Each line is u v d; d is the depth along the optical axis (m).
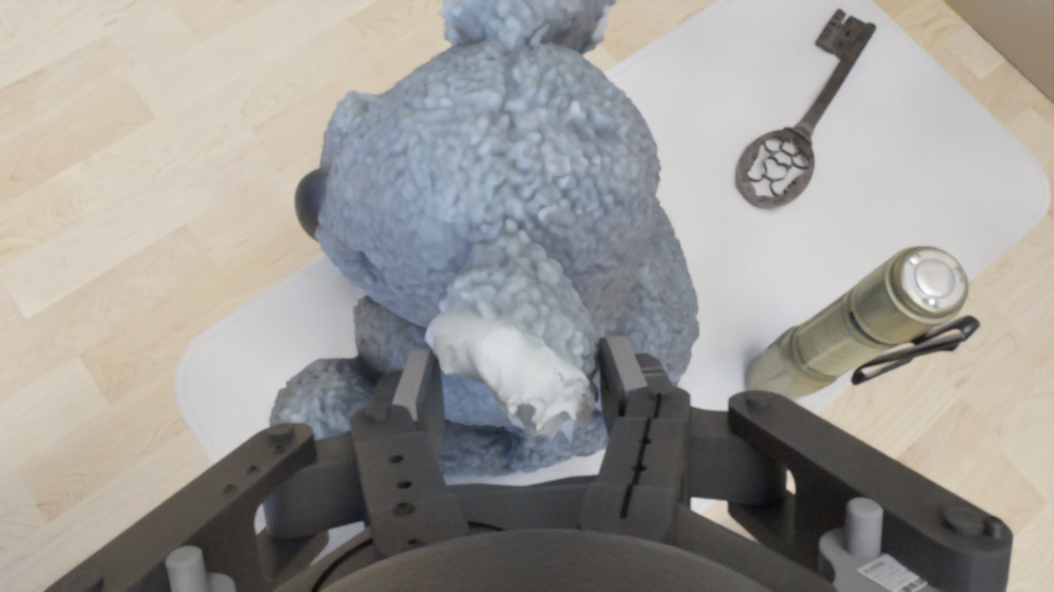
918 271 0.240
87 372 0.352
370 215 0.210
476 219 0.191
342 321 0.364
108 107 0.395
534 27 0.208
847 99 0.425
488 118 0.190
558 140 0.195
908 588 0.108
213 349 0.355
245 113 0.400
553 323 0.177
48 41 0.405
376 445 0.134
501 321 0.176
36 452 0.339
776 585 0.101
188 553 0.115
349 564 0.111
